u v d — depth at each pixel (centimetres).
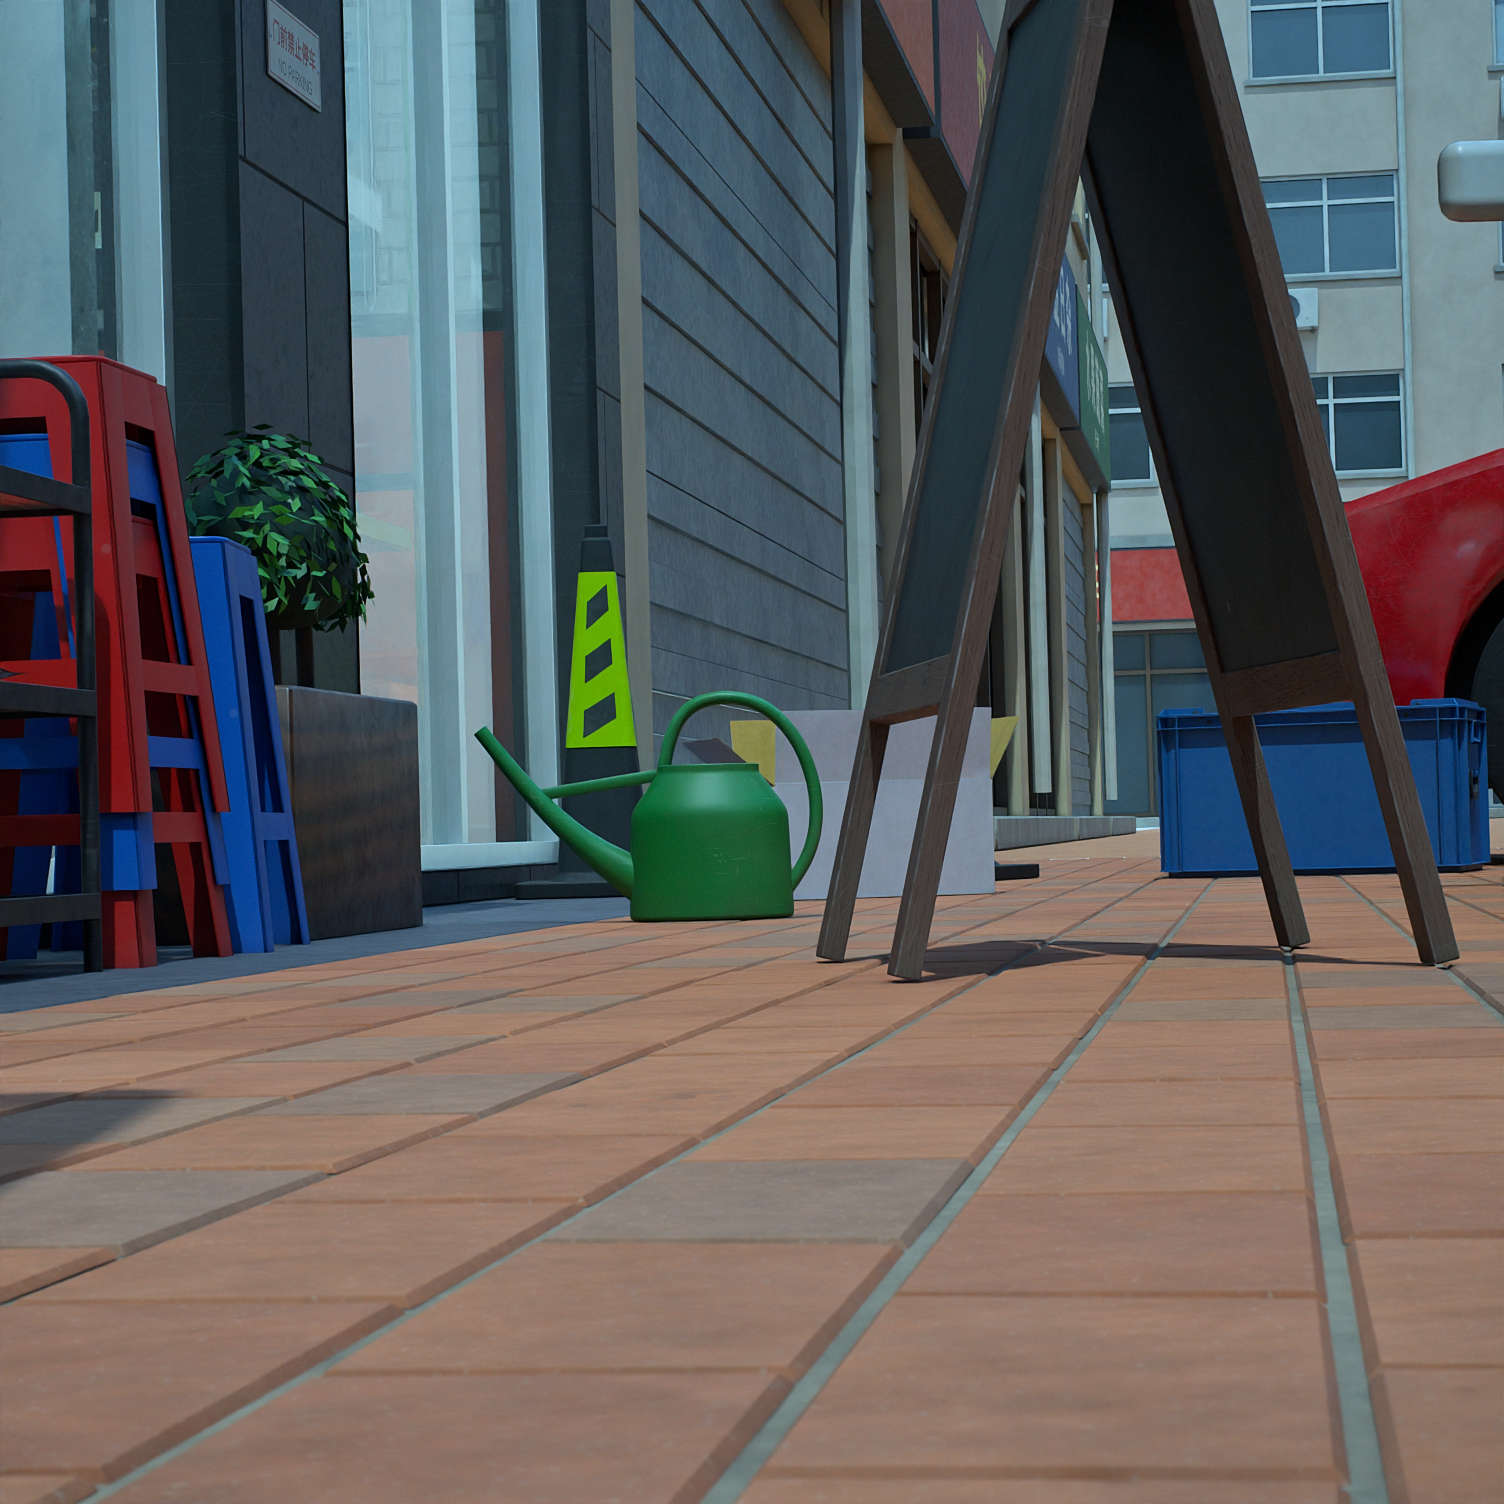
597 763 638.9
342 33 548.3
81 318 535.1
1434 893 258.8
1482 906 416.7
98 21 492.5
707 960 309.8
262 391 498.3
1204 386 282.3
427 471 659.2
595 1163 121.4
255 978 297.2
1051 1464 62.3
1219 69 258.5
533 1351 77.6
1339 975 246.9
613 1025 208.5
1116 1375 71.8
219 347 488.9
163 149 488.3
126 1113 150.8
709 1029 205.3
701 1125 136.4
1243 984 238.7
